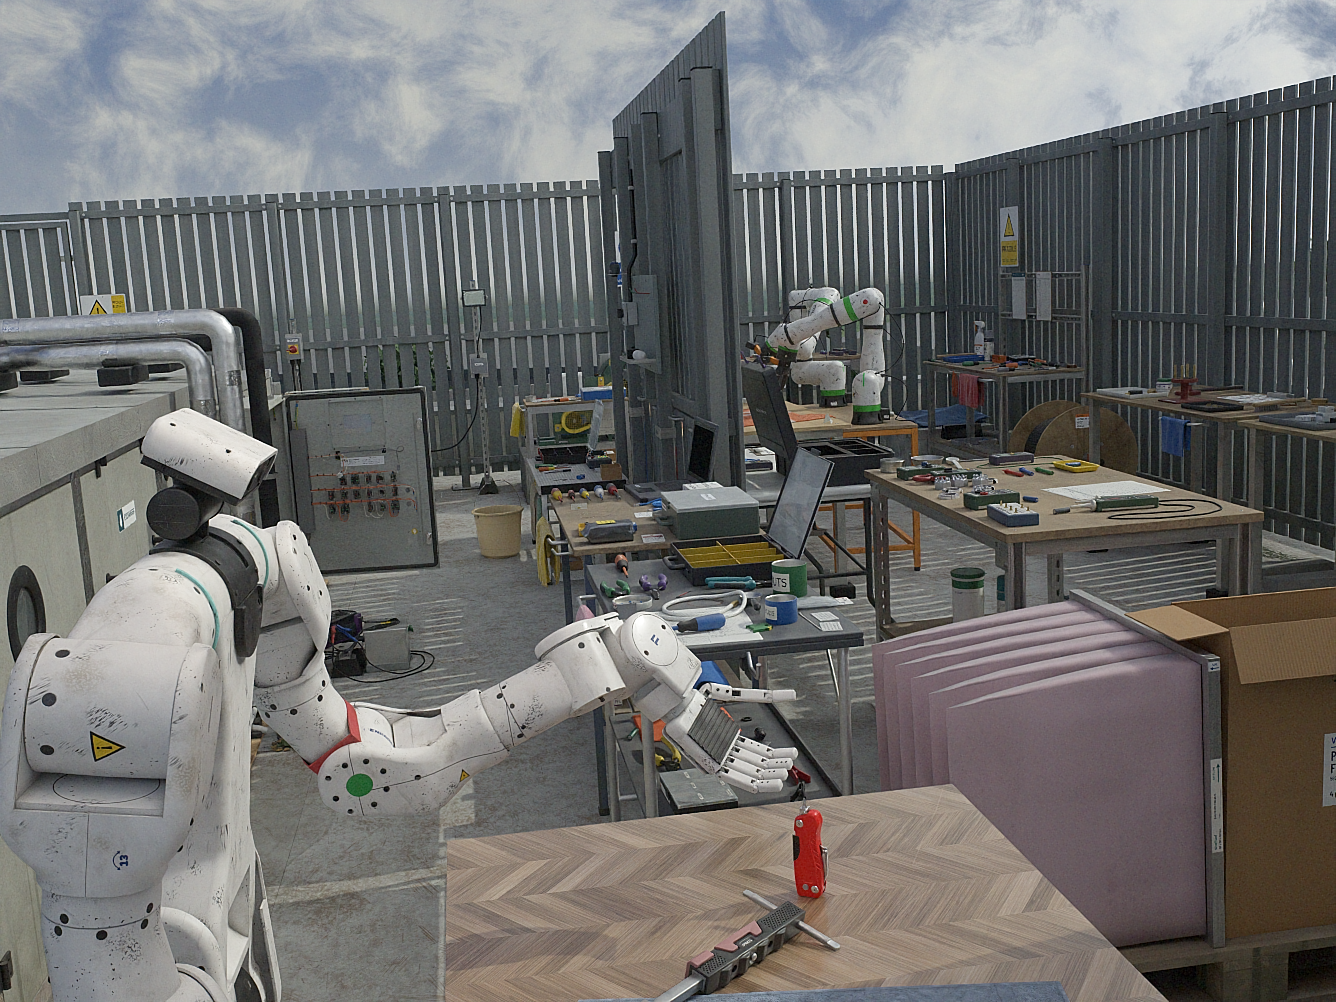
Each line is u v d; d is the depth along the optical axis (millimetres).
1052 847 2623
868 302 6533
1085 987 1508
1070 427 7354
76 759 1010
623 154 6496
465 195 9791
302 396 5784
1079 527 3429
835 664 5192
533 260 9968
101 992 1015
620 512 4230
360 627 5531
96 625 1066
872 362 6762
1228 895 2692
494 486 9788
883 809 2027
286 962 3112
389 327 9878
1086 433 7374
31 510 2937
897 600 6115
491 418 10098
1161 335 7557
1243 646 2597
